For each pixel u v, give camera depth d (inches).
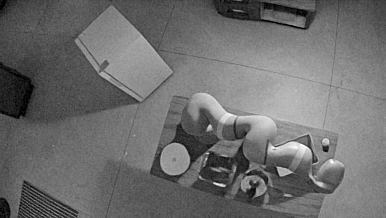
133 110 117.60
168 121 81.46
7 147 130.32
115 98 120.95
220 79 112.47
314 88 103.22
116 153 114.71
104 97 122.38
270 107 105.44
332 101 100.41
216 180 65.63
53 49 137.44
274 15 108.70
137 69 98.26
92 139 118.81
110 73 89.29
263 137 51.60
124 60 89.51
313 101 102.17
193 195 103.80
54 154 121.73
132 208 107.55
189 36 120.23
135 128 115.46
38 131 127.11
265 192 70.85
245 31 115.14
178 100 82.33
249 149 52.00
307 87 103.95
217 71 113.56
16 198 121.60
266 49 111.26
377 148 91.82
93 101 123.24
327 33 107.03
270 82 107.72
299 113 102.38
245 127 55.03
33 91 134.04
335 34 106.13
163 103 115.35
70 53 133.56
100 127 119.28
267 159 51.06
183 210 103.16
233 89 110.33
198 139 77.75
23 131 129.68
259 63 110.51
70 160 118.96
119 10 132.85
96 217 109.85
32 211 117.62
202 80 114.03
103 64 85.97
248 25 115.52
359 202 88.77
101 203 110.88
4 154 129.86
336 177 47.00
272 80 107.72
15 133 130.88
